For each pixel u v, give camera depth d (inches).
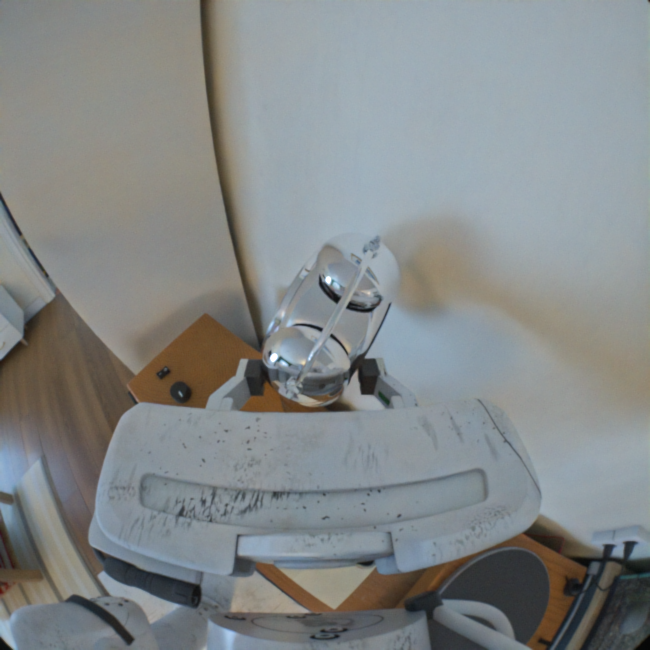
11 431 31.25
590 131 3.05
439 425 4.16
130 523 2.36
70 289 9.99
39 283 54.22
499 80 3.92
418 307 11.19
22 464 27.59
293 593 12.10
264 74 8.17
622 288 4.36
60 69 3.56
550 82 3.00
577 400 7.20
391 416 4.39
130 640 3.01
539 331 7.45
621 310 4.62
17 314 45.71
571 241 5.15
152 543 2.23
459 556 2.05
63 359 47.59
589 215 4.34
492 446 3.66
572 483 8.93
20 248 43.51
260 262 18.78
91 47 3.92
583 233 4.73
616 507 6.41
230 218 17.94
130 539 2.17
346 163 9.10
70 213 8.20
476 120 5.16
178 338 14.63
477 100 4.73
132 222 11.48
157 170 10.95
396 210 9.04
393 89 6.01
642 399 4.60
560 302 6.33
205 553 2.30
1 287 39.63
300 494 3.29
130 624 3.81
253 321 27.98
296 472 3.51
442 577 10.83
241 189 14.79
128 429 3.74
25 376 41.96
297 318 5.77
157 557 2.12
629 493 5.53
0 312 35.82
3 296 39.68
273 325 6.24
